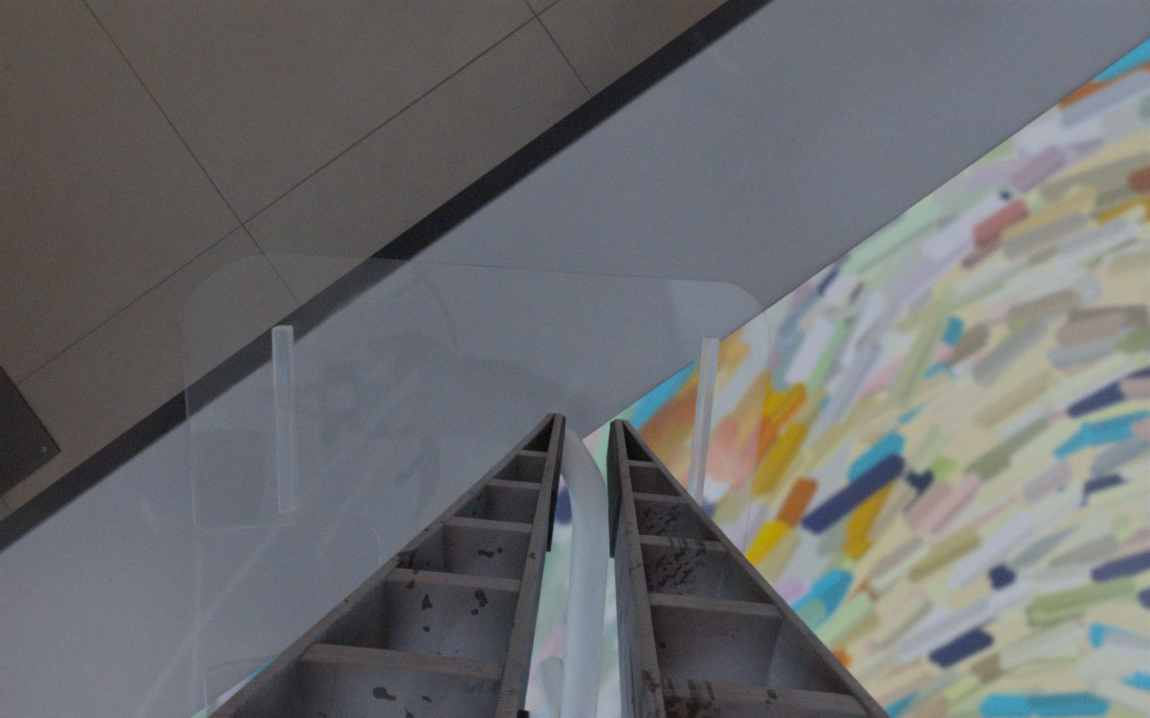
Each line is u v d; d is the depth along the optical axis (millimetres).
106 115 900
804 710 58
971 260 195
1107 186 194
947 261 195
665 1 895
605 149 195
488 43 897
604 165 195
